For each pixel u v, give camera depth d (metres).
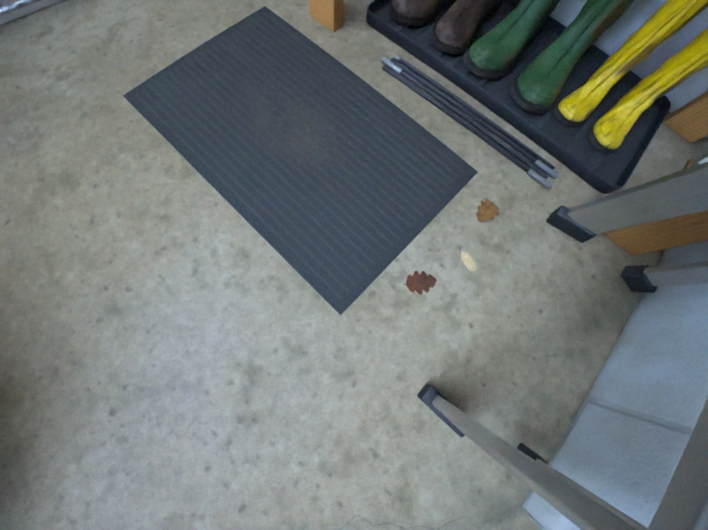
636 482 0.284
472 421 0.280
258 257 0.443
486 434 0.254
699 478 0.124
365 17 0.591
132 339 0.403
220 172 0.474
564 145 0.524
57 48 0.536
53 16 0.560
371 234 0.458
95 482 0.355
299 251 0.445
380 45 0.571
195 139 0.489
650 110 0.563
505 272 0.456
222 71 0.530
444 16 0.535
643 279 0.392
